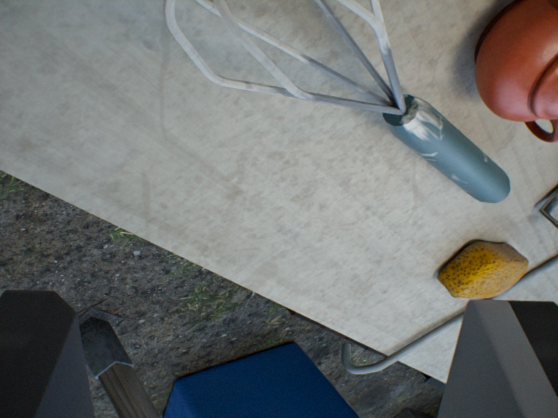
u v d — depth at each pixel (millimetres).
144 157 373
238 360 2362
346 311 631
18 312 62
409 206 549
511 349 60
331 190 481
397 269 620
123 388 1691
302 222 492
